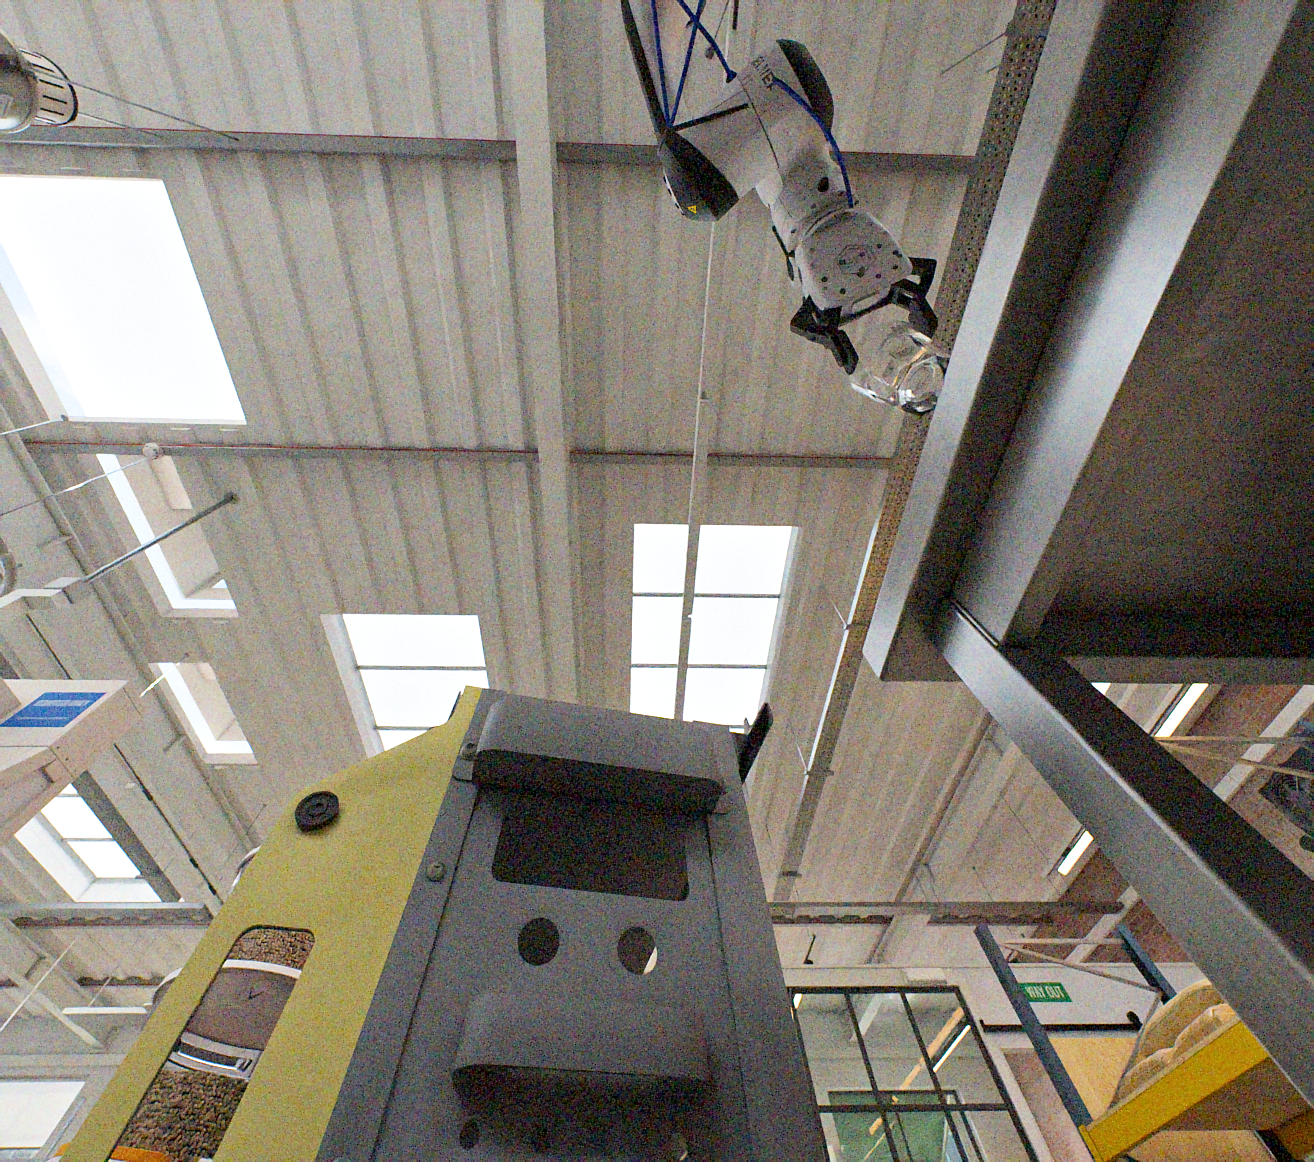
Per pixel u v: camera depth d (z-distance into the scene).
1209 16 0.213
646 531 3.923
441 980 0.385
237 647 4.041
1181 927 0.214
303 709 4.388
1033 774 4.948
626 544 3.669
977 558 0.349
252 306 2.899
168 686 4.391
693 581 2.845
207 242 2.718
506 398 3.133
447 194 2.645
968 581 0.358
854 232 0.570
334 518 3.539
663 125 0.579
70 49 2.373
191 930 6.107
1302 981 0.176
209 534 3.585
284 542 3.623
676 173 0.573
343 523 3.526
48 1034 6.974
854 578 3.795
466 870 0.455
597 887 0.715
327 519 3.542
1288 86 0.195
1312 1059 0.173
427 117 2.482
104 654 3.734
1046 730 0.284
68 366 3.299
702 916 0.466
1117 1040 2.957
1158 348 0.241
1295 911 0.192
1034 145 0.266
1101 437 0.261
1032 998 4.134
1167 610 0.389
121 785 4.841
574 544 3.624
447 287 2.835
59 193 2.861
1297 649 0.356
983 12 2.356
